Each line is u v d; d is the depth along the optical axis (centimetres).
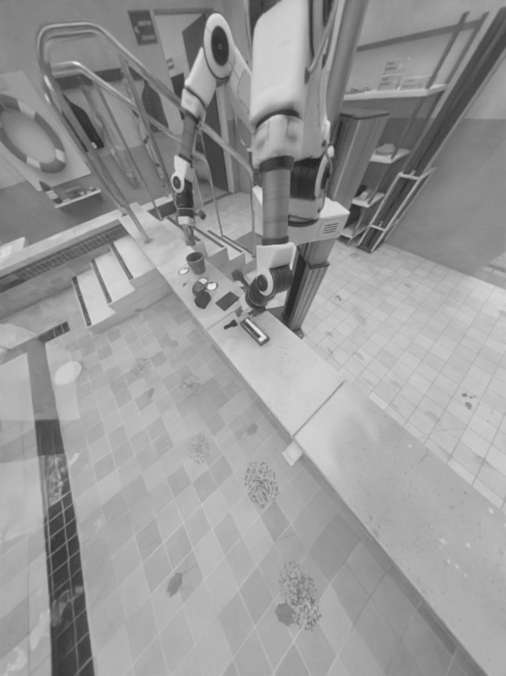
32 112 163.3
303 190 39.0
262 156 20.2
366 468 40.8
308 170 35.3
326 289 184.8
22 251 137.6
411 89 118.8
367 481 39.5
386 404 118.8
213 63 37.6
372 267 195.9
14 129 167.3
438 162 147.0
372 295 173.5
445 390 118.9
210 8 193.1
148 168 256.4
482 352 130.0
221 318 72.3
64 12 145.6
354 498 38.2
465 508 35.1
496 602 28.4
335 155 47.1
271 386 54.6
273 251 25.9
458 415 109.9
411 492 37.5
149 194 153.1
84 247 150.2
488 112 116.4
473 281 169.0
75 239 141.4
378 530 35.0
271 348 61.9
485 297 157.0
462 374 123.2
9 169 181.5
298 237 51.4
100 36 58.1
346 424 46.5
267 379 56.0
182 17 242.2
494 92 110.7
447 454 100.0
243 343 64.4
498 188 131.1
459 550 32.1
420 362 131.7
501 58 93.9
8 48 141.3
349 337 150.7
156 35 182.6
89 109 188.6
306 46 15.5
